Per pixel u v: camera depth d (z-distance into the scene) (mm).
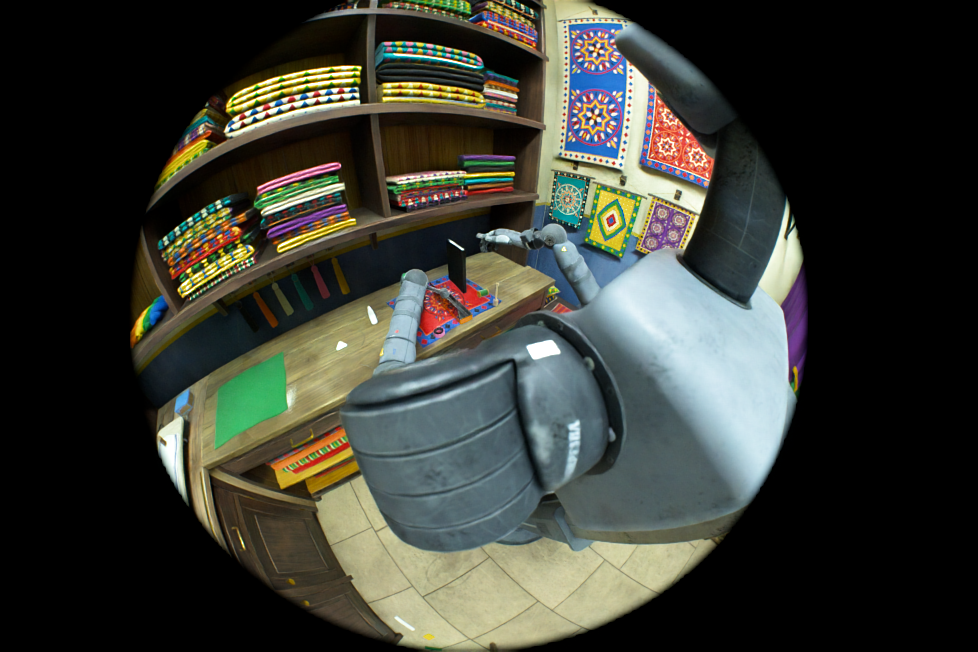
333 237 500
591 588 466
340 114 330
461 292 985
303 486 812
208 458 311
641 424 73
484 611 450
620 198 978
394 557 690
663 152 650
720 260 85
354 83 309
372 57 270
